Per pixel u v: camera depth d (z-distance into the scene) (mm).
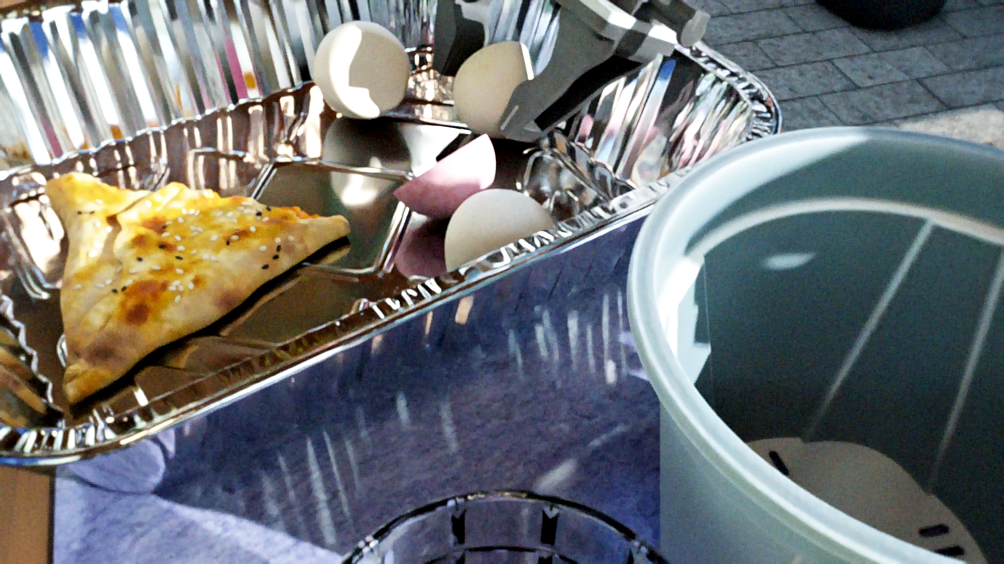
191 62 468
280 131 472
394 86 460
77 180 415
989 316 286
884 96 2025
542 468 330
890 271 294
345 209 430
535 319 383
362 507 317
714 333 293
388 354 334
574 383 359
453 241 374
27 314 377
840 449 324
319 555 304
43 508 315
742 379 315
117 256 380
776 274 293
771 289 296
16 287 388
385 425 342
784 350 313
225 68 477
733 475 189
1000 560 297
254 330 374
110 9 440
